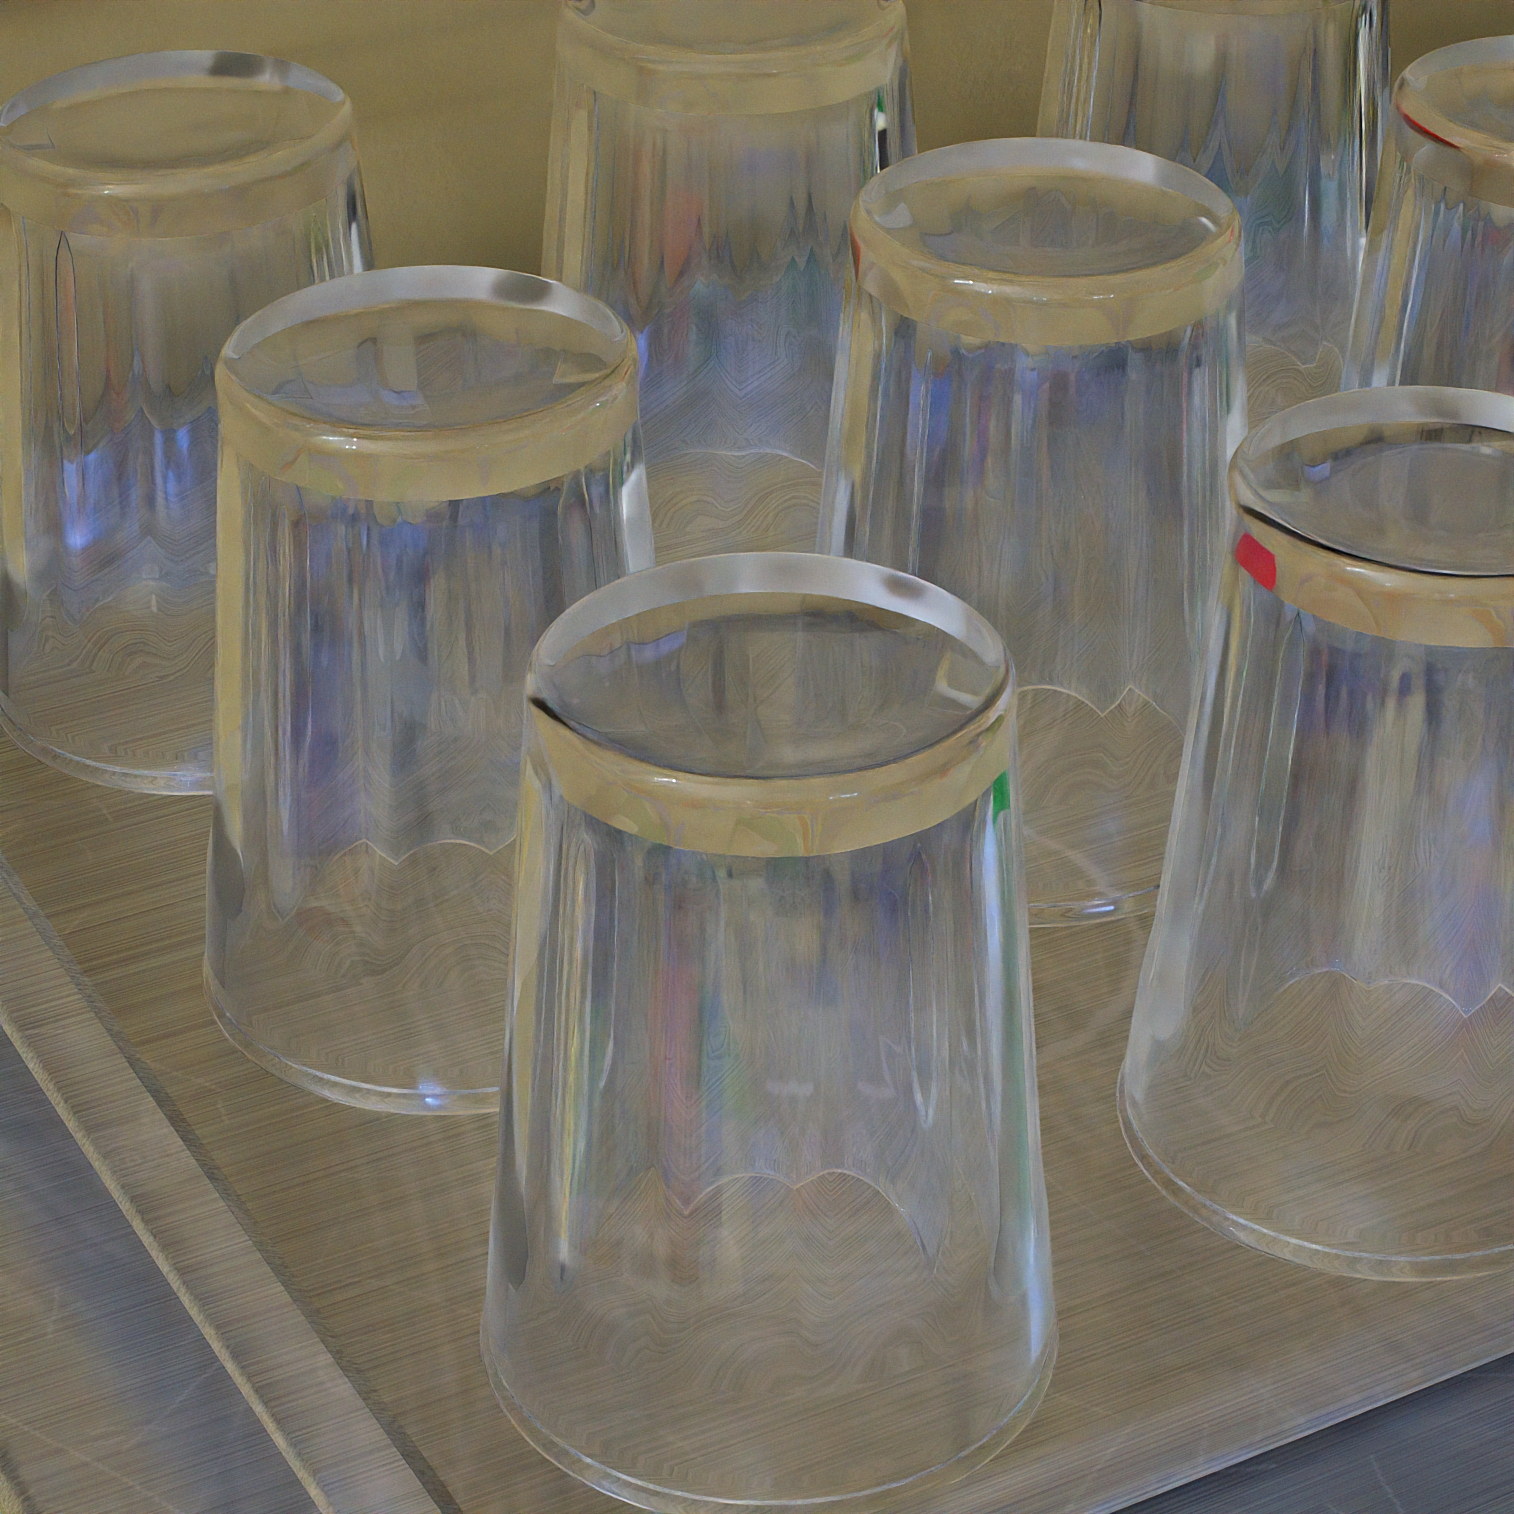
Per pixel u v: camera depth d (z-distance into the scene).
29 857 0.548
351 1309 0.466
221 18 0.661
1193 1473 0.419
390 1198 0.484
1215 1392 0.428
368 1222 0.480
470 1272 0.472
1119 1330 0.463
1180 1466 0.418
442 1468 0.442
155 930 0.533
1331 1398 0.427
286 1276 0.470
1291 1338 0.462
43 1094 0.506
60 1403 0.455
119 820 0.556
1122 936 0.533
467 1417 0.449
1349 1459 0.449
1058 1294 0.469
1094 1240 0.478
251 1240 0.450
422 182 0.698
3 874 0.543
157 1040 0.511
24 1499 0.442
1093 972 0.526
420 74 0.686
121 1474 0.445
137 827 0.555
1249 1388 0.429
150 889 0.541
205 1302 0.440
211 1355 0.463
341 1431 0.422
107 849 0.550
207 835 0.553
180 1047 0.510
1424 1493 0.444
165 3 0.655
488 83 0.694
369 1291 0.468
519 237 0.714
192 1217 0.453
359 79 0.681
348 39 0.676
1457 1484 0.445
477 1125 0.496
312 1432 0.422
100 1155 0.463
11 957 0.497
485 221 0.708
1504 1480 0.446
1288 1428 0.424
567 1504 0.437
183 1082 0.504
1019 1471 0.417
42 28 0.646
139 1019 0.515
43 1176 0.491
